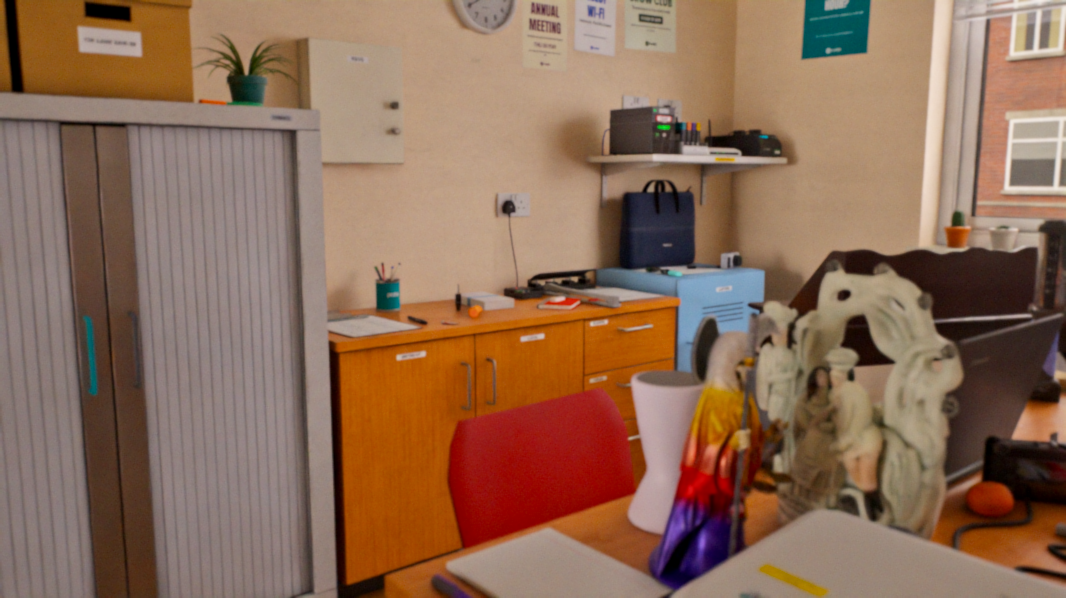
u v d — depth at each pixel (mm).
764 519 1052
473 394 2435
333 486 2253
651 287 3094
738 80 3732
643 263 3308
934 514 918
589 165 3263
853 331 2314
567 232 3231
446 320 2468
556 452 1345
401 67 2614
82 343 1785
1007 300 2430
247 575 2082
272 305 2044
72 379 1787
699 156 3119
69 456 1800
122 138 1789
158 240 1864
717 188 3757
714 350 870
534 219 3122
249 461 2052
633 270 3270
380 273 2745
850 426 939
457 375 2392
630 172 3406
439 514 2407
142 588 1920
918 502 912
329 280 2635
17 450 1739
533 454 1315
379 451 2259
